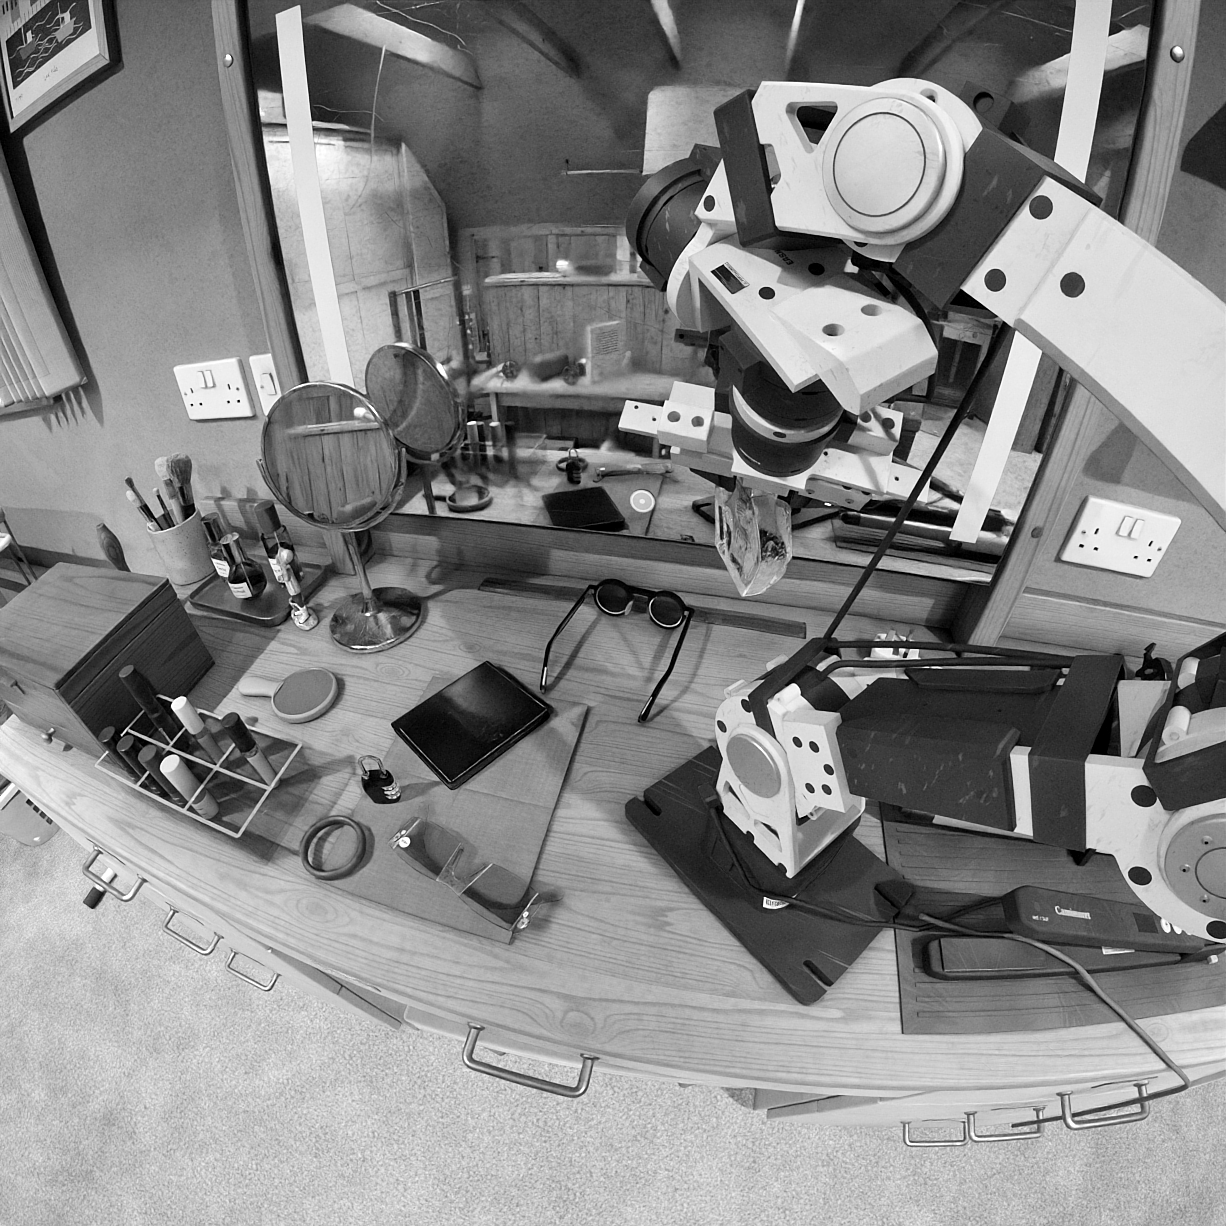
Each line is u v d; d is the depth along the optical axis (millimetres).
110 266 541
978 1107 383
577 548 667
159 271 540
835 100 123
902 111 109
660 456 521
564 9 287
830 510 514
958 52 249
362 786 416
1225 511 88
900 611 619
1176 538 478
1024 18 216
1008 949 307
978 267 122
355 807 430
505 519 606
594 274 424
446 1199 622
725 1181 654
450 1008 315
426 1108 743
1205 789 104
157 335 604
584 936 357
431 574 707
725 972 335
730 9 270
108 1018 753
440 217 412
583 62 314
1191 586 504
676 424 301
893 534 251
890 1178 622
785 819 295
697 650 594
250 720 505
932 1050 276
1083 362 107
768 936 343
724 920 357
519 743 490
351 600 644
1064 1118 287
